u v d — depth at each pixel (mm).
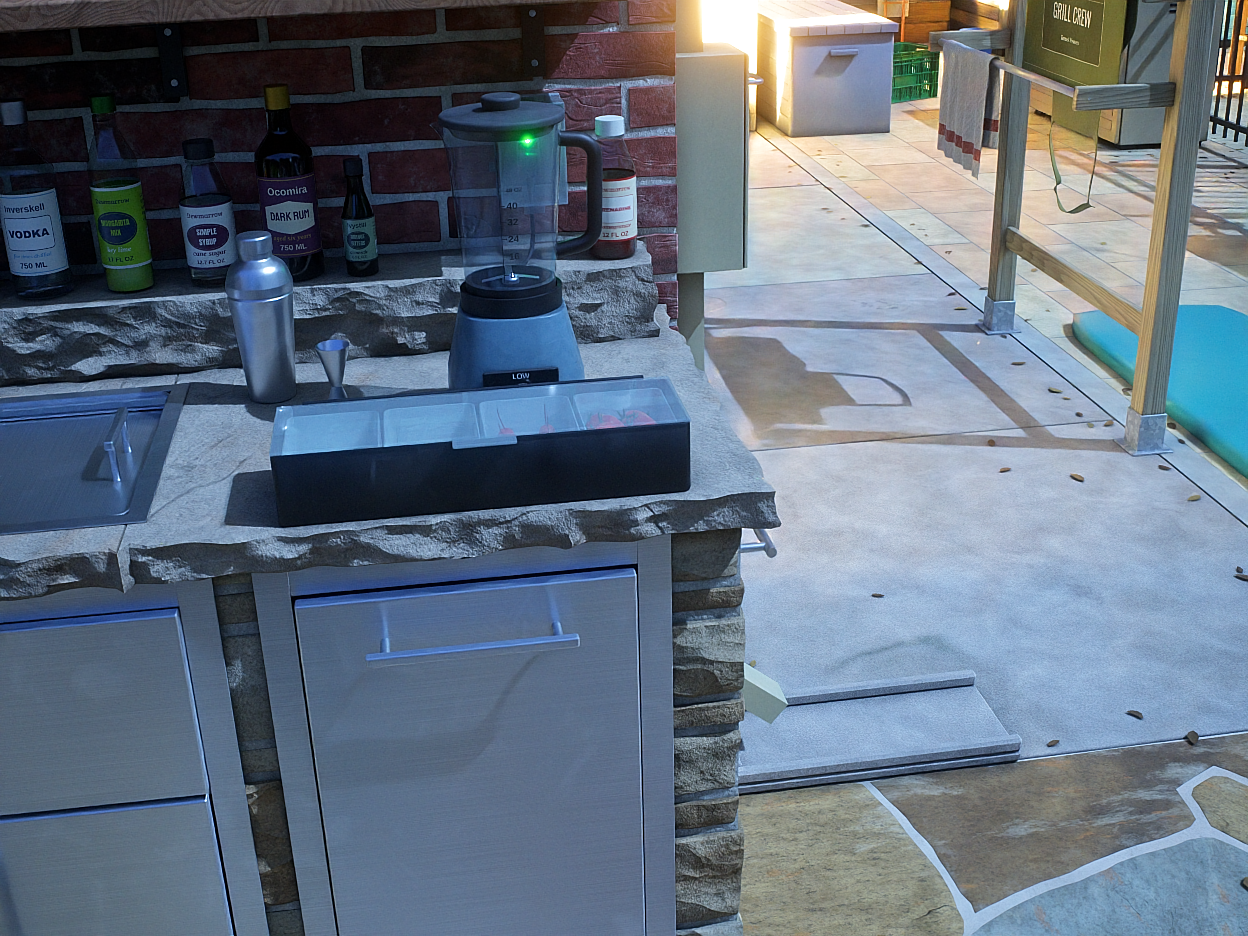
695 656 1774
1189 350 4697
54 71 2031
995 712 2925
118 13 1798
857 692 2936
